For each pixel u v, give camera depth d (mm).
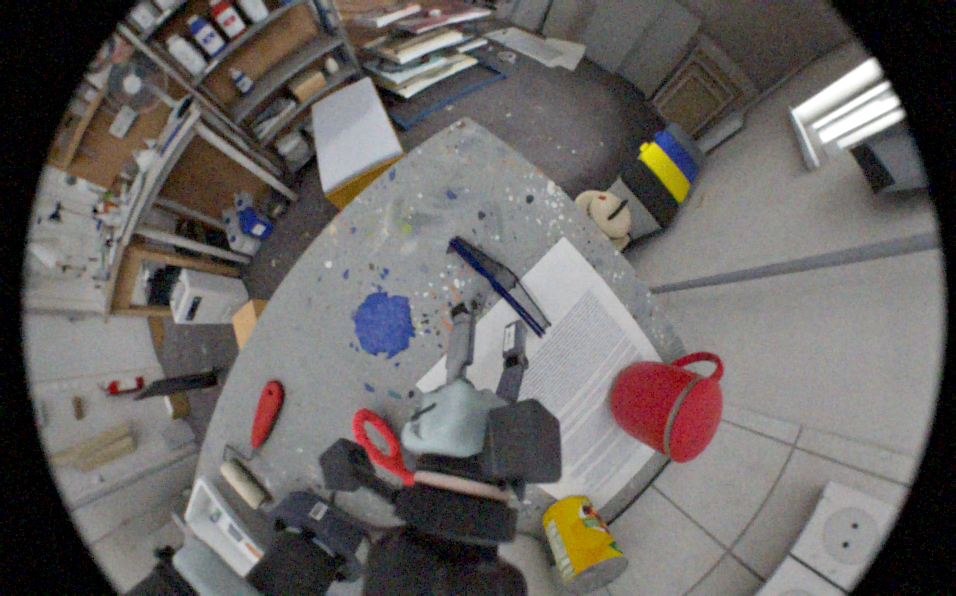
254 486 165
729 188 498
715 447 169
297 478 186
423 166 217
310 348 199
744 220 357
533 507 204
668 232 809
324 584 98
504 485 55
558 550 143
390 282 208
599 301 220
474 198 218
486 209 218
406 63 821
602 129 1239
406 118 1150
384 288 208
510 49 1256
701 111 1007
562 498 205
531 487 206
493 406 78
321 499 183
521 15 1180
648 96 1269
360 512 190
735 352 233
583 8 834
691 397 116
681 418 114
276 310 198
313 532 138
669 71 924
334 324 203
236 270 986
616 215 742
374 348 202
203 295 651
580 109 1240
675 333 226
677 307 462
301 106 666
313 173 1093
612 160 1223
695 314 385
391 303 205
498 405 85
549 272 218
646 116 1299
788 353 135
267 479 180
